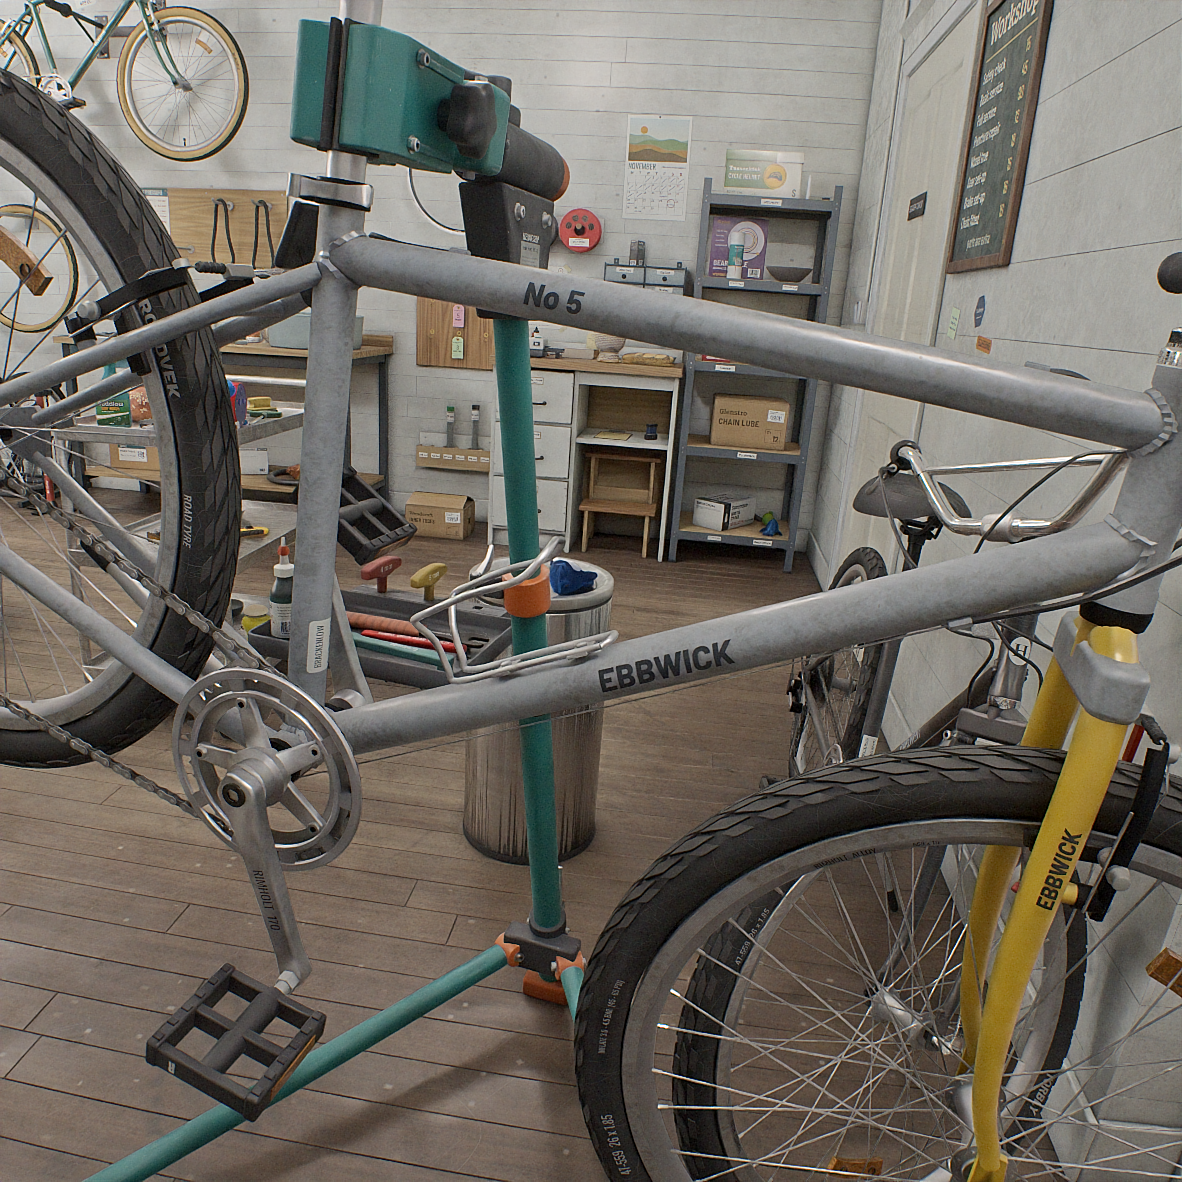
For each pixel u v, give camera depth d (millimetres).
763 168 3660
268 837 678
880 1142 1258
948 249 2367
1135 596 498
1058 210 1638
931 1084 1363
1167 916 1071
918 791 571
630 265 4040
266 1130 1216
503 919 1691
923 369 503
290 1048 635
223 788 665
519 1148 1220
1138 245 1313
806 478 4390
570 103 4003
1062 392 485
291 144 4222
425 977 1531
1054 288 1631
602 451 4294
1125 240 1357
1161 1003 1101
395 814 2012
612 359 3944
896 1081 1366
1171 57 1238
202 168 4313
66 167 635
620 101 3972
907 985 1576
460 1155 1203
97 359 634
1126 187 1364
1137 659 494
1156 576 496
